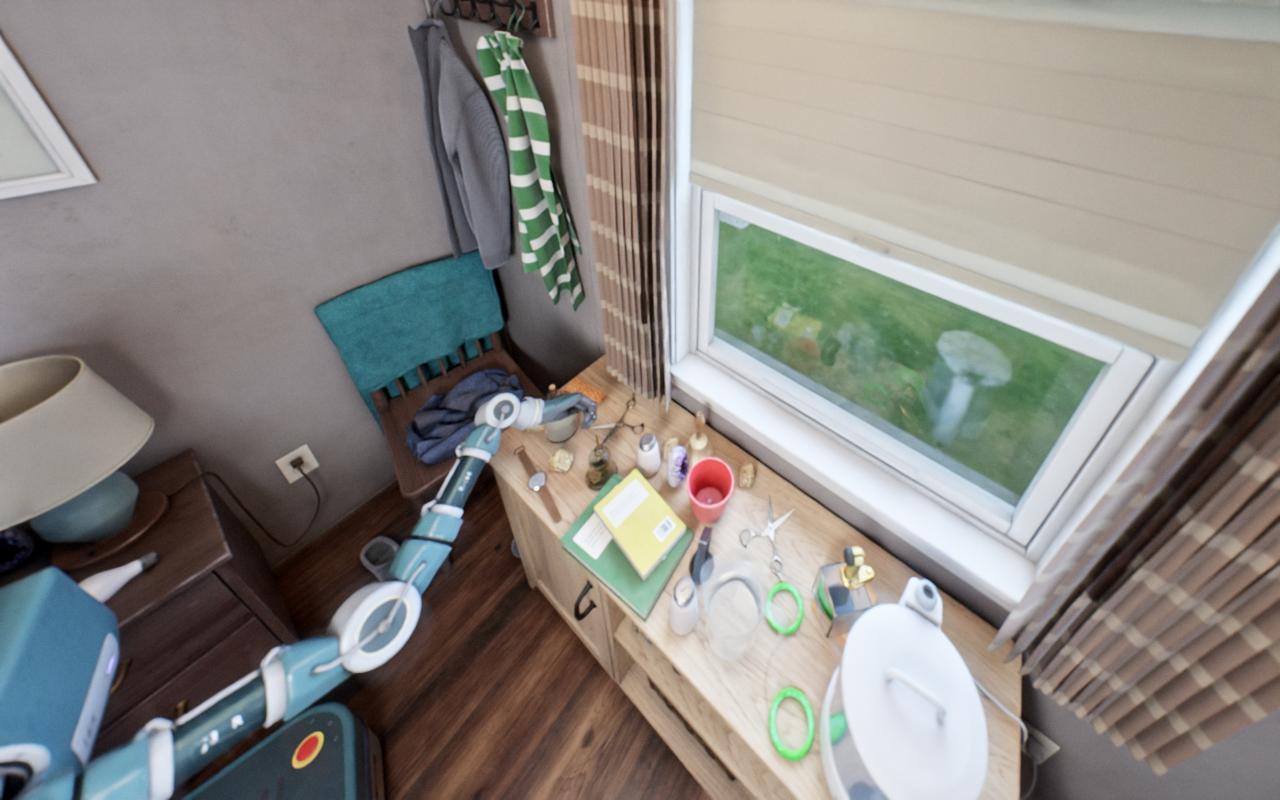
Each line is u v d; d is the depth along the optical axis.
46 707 0.489
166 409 1.045
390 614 0.634
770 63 0.727
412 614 0.658
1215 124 0.457
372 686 1.140
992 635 0.813
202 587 0.891
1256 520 0.452
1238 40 0.429
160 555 0.890
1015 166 0.572
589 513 0.913
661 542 0.857
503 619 1.280
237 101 0.996
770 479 1.042
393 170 1.301
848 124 0.683
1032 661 0.691
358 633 0.610
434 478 1.214
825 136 0.713
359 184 1.239
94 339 0.924
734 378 1.130
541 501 0.956
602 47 0.775
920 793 0.494
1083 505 0.699
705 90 0.821
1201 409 0.483
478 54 0.977
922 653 0.602
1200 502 0.486
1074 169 0.537
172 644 0.877
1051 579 0.655
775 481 1.038
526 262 1.172
